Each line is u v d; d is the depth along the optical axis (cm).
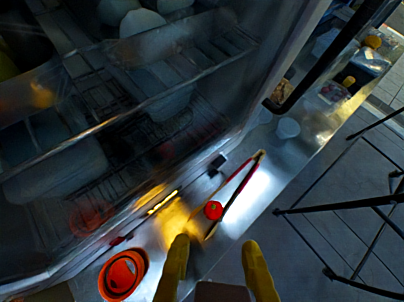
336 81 60.5
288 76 55.7
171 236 33.0
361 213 125.6
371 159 149.5
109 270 27.7
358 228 120.3
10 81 9.0
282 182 40.4
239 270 102.3
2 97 9.3
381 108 182.5
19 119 11.2
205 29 15.8
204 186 38.2
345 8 79.0
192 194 37.1
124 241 31.9
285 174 41.4
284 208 122.2
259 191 38.8
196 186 38.0
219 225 34.7
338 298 99.9
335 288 102.2
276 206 122.4
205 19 14.8
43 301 30.7
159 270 30.3
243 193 38.2
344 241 115.4
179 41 14.9
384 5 79.9
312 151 45.3
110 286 26.9
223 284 8.9
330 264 108.1
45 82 10.4
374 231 120.3
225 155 42.4
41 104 11.3
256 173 40.8
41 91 10.6
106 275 27.1
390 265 110.5
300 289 100.6
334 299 99.6
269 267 104.5
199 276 30.4
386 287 104.1
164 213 34.8
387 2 78.2
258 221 116.4
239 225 35.0
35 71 9.5
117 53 12.3
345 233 117.9
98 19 16.6
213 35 17.3
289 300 97.7
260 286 13.0
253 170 38.1
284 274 103.4
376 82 62.6
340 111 53.4
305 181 133.7
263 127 47.7
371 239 117.5
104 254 30.7
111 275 29.2
